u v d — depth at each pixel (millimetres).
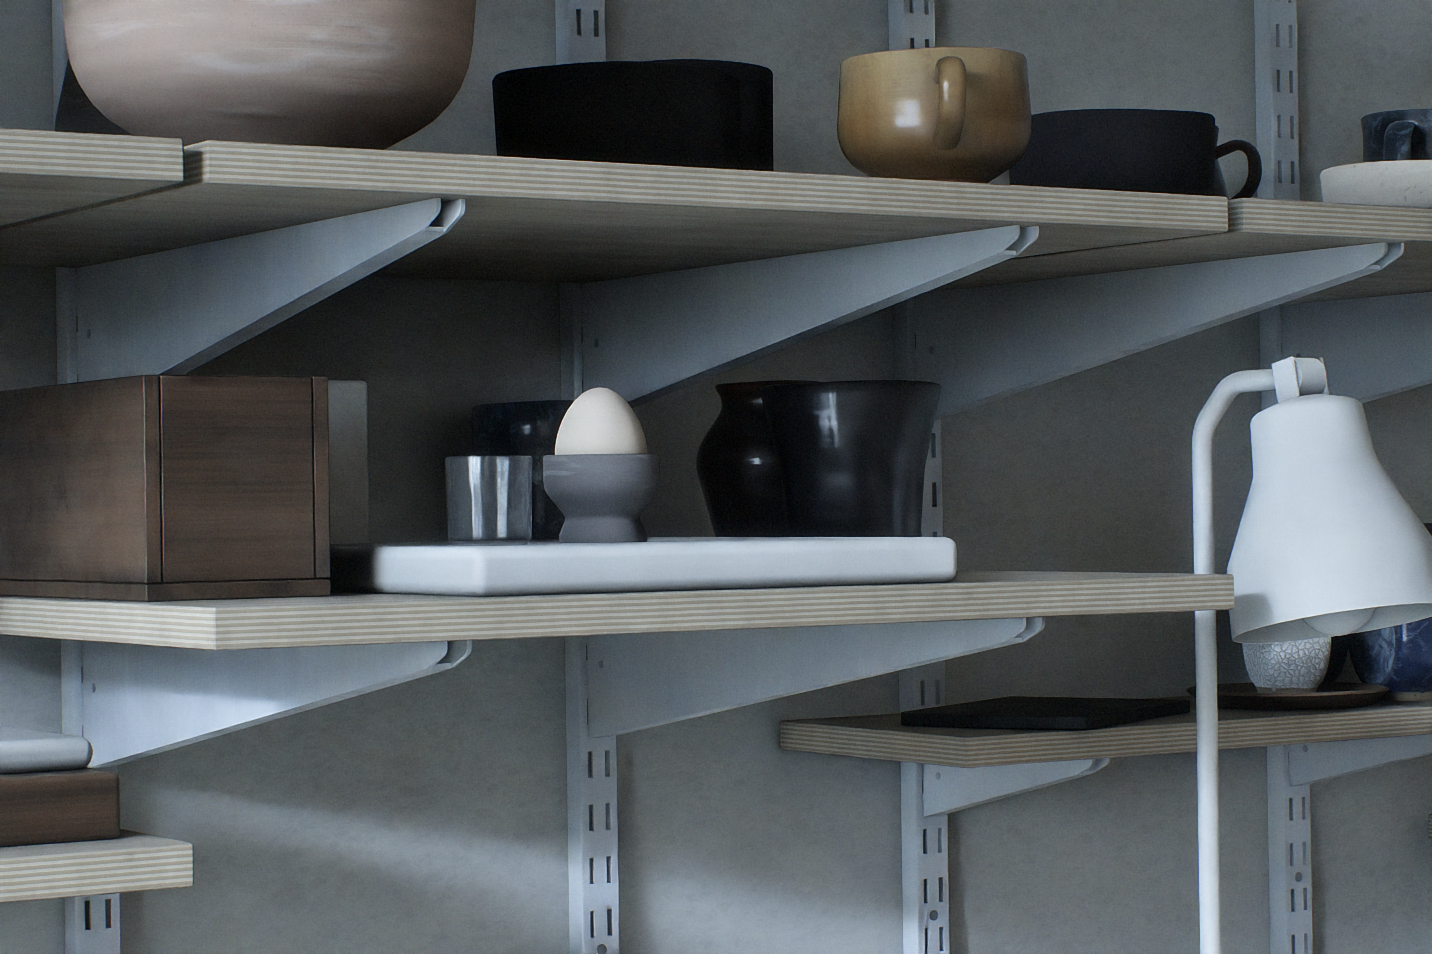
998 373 1946
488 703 1861
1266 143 2196
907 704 2019
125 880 1258
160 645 1329
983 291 1958
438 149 1848
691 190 1411
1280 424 1657
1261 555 1634
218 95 1333
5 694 1698
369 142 1386
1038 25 2098
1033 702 1964
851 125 1532
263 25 1316
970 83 1510
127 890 1259
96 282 1684
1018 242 1548
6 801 1267
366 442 1703
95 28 1345
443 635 1338
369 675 1414
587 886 1878
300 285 1471
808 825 1986
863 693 2011
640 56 1926
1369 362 2122
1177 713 1951
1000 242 1541
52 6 1718
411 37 1349
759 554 1439
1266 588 1628
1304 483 1638
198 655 1574
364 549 1470
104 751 1680
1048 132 1775
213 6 1315
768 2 1979
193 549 1384
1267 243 1663
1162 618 2150
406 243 1389
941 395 1996
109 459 1405
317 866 1798
